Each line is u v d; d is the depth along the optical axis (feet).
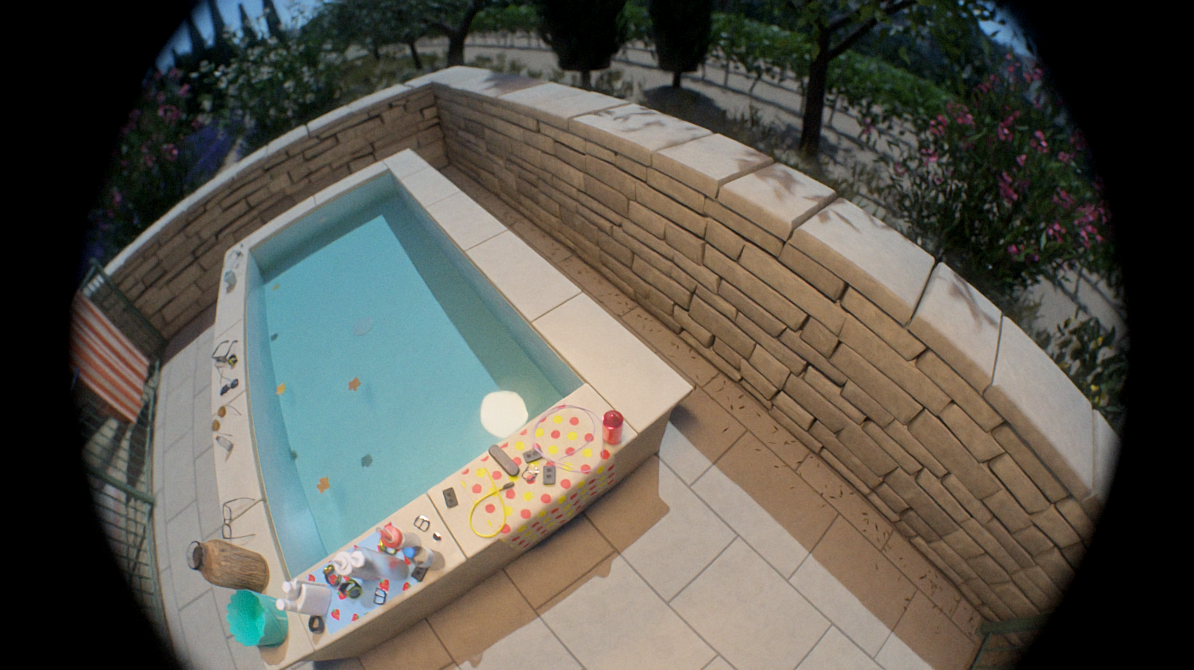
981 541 2.902
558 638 3.799
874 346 3.520
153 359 6.524
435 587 3.250
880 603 3.642
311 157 8.055
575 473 3.481
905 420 3.529
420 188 7.038
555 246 8.268
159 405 5.565
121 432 4.907
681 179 4.505
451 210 6.366
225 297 5.352
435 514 3.221
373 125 8.659
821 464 5.098
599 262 7.494
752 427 5.553
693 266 5.332
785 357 4.791
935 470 3.328
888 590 3.733
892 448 3.841
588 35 14.080
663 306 6.512
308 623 2.308
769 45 22.110
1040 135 2.766
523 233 8.615
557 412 3.895
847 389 4.112
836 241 3.471
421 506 3.259
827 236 3.517
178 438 5.086
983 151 5.243
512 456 3.597
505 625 3.876
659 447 5.315
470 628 3.818
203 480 4.618
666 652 3.649
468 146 9.406
